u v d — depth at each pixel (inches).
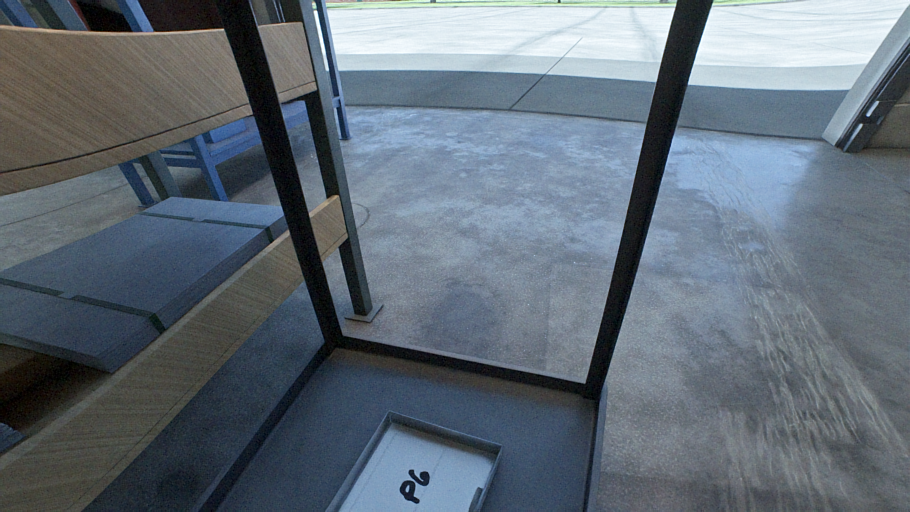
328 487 24.43
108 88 16.32
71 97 15.35
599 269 50.40
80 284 26.38
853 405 34.51
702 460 30.95
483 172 74.54
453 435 26.62
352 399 29.45
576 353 39.75
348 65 192.33
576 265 51.04
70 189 75.57
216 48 20.29
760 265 51.64
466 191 68.02
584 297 46.22
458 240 55.74
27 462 16.09
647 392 36.09
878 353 39.35
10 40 14.01
